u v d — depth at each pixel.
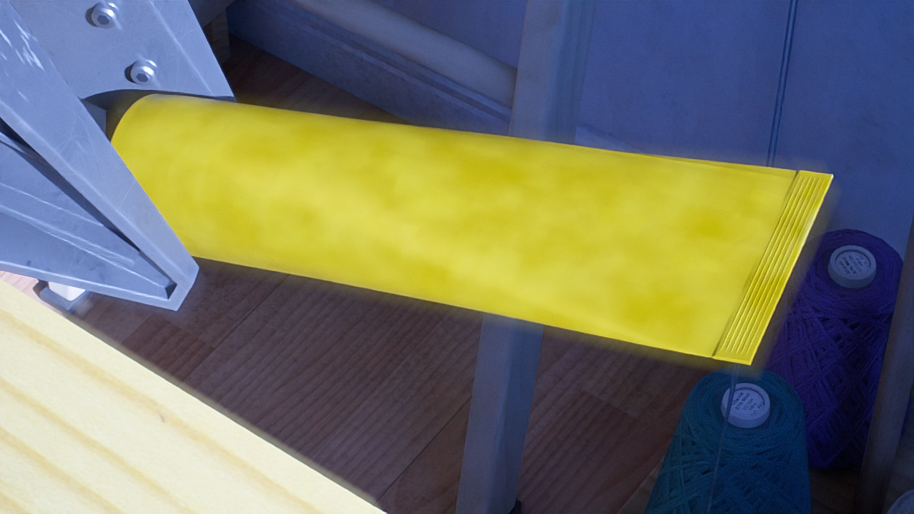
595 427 1.746
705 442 1.504
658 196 0.477
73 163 0.473
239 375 1.781
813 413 1.633
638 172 0.484
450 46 1.465
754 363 1.688
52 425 0.828
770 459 1.508
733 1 1.652
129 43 0.522
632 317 0.457
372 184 0.486
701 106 1.745
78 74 0.532
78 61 0.529
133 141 0.508
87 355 0.850
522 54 1.407
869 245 1.608
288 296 1.835
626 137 1.823
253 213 0.493
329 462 1.725
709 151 1.773
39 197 0.499
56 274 0.501
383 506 1.697
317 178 0.490
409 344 1.802
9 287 0.872
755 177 0.480
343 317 1.820
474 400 1.590
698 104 1.746
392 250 0.479
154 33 0.518
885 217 1.699
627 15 1.730
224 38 2.000
